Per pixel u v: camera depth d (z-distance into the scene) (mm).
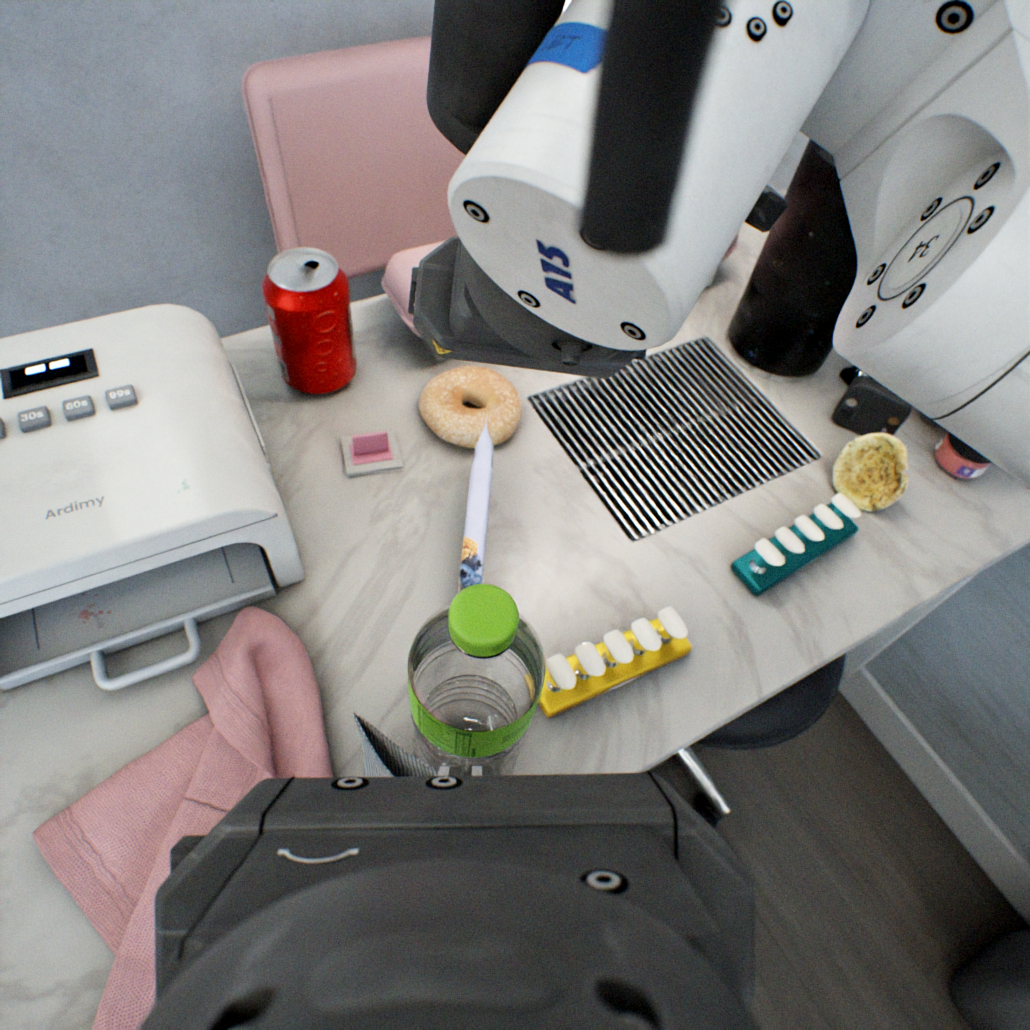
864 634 539
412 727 467
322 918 74
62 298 1063
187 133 976
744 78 149
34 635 466
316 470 574
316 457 581
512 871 83
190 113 959
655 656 500
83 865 397
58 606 479
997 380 172
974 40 166
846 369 690
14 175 911
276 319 549
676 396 666
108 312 1116
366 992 58
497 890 78
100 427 442
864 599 557
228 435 457
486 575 536
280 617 500
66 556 391
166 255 1093
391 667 488
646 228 51
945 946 1121
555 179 142
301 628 497
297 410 607
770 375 683
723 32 147
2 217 940
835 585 561
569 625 519
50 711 448
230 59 933
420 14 1008
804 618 542
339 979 60
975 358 171
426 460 590
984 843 1167
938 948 1118
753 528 585
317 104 813
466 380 613
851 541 587
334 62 802
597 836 136
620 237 52
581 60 147
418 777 161
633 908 85
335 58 804
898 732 1251
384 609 512
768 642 527
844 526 581
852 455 600
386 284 636
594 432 629
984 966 1047
